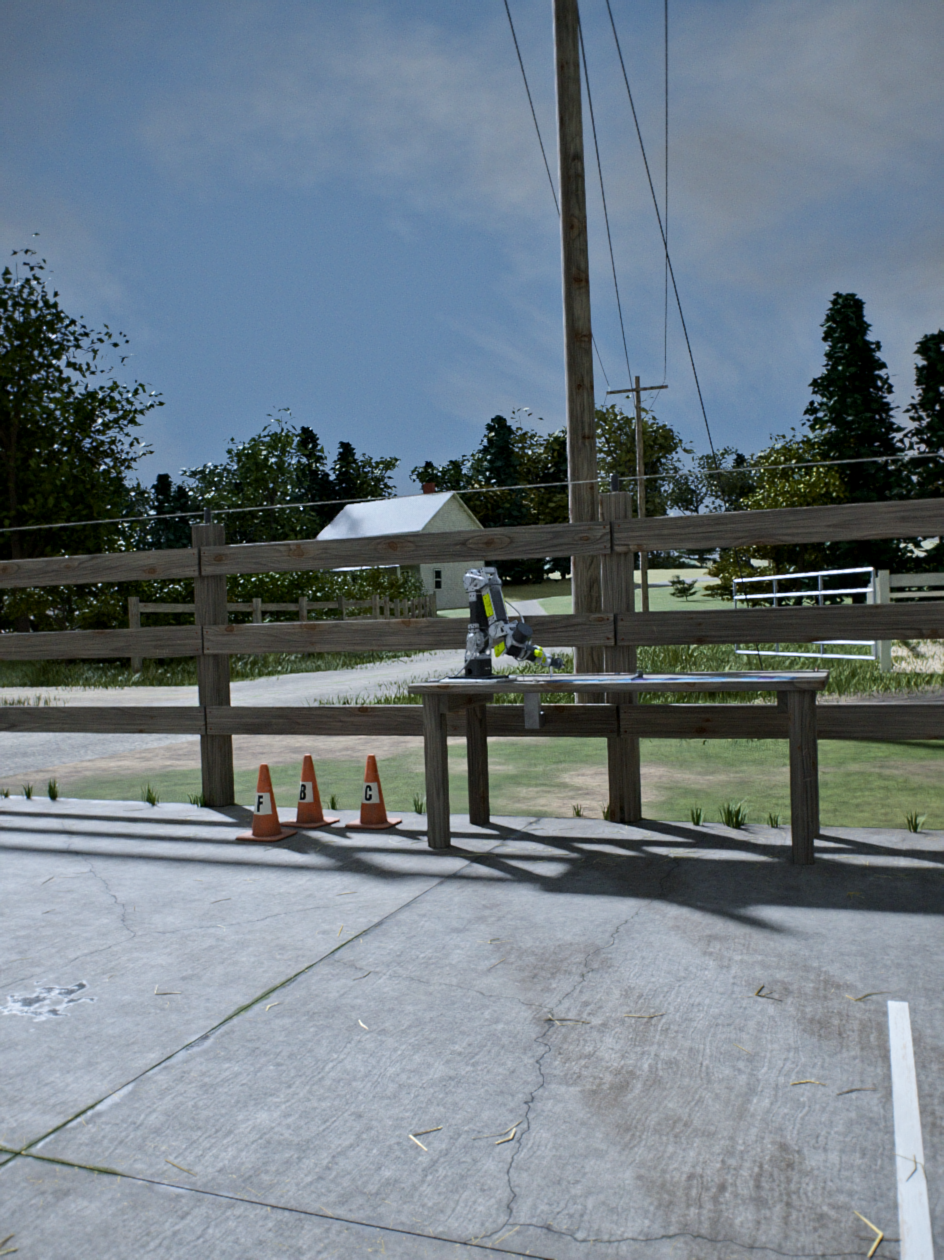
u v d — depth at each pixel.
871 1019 2.161
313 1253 1.419
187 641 5.041
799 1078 1.903
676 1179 1.576
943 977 2.386
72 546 36.888
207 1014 2.328
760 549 44.781
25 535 36.339
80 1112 1.861
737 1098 1.835
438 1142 1.719
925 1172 1.561
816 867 3.456
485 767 4.412
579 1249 1.408
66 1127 1.805
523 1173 1.612
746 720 4.117
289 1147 1.717
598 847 3.881
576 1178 1.591
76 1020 2.310
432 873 3.572
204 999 2.423
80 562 5.260
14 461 35.428
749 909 3.002
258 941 2.862
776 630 4.068
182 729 5.063
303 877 3.575
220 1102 1.889
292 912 3.142
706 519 4.154
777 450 44.395
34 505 34.377
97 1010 2.369
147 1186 1.604
